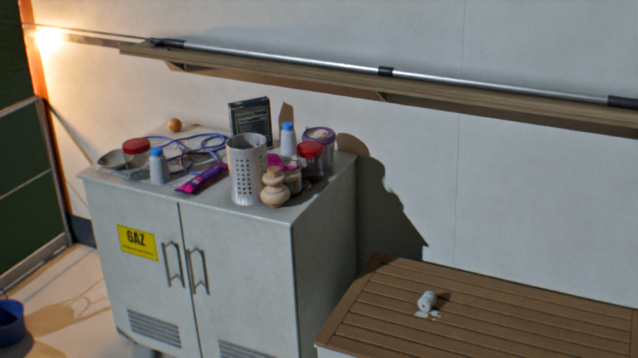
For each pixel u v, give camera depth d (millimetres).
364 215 2291
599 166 1921
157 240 2027
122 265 2136
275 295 1928
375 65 2064
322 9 2060
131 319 2226
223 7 2189
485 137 2017
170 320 2149
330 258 2122
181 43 2225
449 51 1958
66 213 2881
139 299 2169
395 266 2146
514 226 2093
